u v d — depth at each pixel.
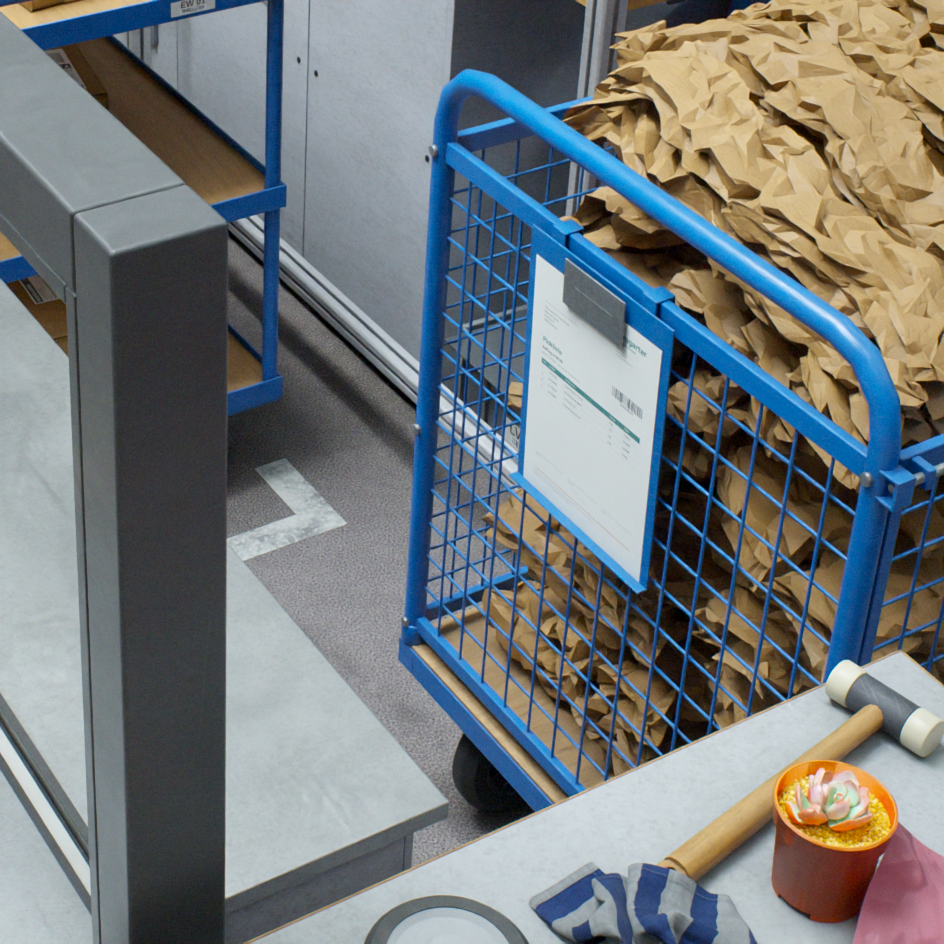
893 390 1.820
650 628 2.322
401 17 3.356
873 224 2.035
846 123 2.114
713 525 2.272
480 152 3.378
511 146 3.408
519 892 1.565
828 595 1.964
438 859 1.591
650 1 2.765
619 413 2.172
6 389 2.290
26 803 1.767
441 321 2.476
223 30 3.935
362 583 3.249
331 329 3.867
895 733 1.693
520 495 2.588
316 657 1.929
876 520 1.865
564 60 3.381
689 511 2.282
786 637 2.206
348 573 3.269
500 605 2.673
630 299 2.100
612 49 2.705
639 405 2.135
